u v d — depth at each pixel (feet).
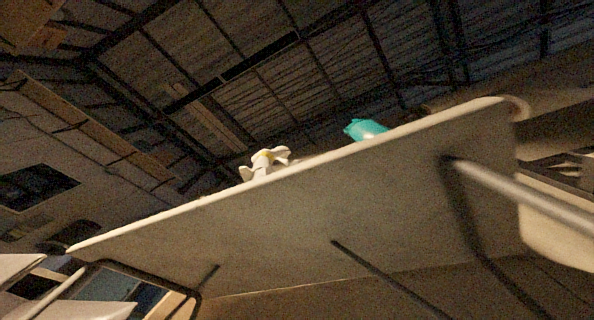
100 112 8.623
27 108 6.285
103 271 4.570
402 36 9.425
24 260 1.922
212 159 12.573
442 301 1.533
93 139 7.444
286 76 10.063
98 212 6.202
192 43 9.167
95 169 6.861
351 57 9.781
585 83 1.475
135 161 8.054
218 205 1.267
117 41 8.609
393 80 10.039
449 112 0.871
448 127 0.850
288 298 2.124
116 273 4.736
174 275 2.046
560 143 2.307
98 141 7.487
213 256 1.730
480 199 1.125
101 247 1.715
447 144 0.904
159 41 9.017
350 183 1.090
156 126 10.552
